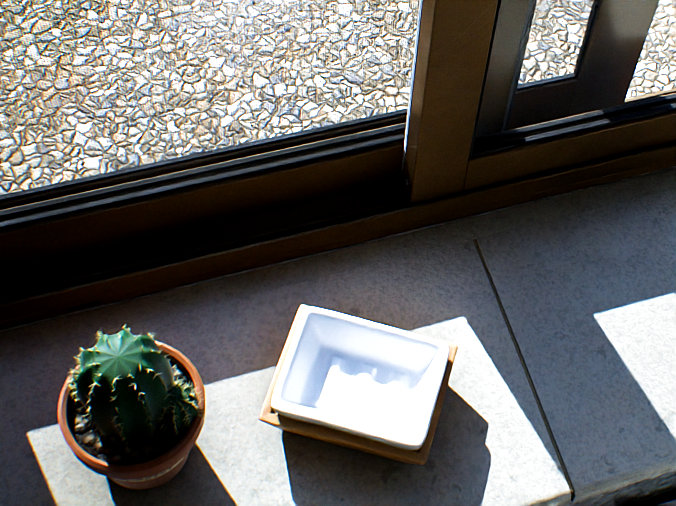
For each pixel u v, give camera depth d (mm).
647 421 987
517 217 1071
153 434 851
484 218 1066
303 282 1013
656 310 1040
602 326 1026
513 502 939
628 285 1049
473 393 981
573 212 1081
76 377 799
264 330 986
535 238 1062
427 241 1047
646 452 973
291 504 917
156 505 904
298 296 1005
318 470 933
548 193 1079
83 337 964
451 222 1060
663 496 1163
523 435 968
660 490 1138
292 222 1026
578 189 1092
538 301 1031
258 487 920
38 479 903
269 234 1006
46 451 914
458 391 980
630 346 1020
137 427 831
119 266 974
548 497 945
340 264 1026
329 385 942
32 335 960
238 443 936
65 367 950
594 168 1070
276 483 923
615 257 1062
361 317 1003
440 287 1026
